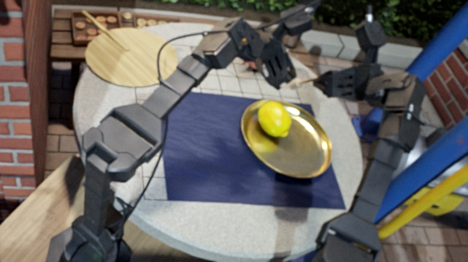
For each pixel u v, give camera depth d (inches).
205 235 34.08
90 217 31.89
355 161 38.18
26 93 37.56
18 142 44.02
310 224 34.67
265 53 28.20
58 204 43.67
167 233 34.43
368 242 22.72
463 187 58.82
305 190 36.30
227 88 42.27
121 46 44.51
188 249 34.81
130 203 35.43
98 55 43.89
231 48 25.30
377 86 23.50
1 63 34.40
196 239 33.90
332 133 39.84
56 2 89.11
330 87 25.61
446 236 65.98
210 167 37.26
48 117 75.97
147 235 42.10
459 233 66.31
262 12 90.25
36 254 41.03
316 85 29.42
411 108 21.68
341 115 41.16
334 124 40.46
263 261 34.20
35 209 43.37
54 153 72.91
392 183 43.07
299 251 33.69
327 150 37.88
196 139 38.76
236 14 89.15
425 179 38.74
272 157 37.84
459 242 65.39
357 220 22.88
